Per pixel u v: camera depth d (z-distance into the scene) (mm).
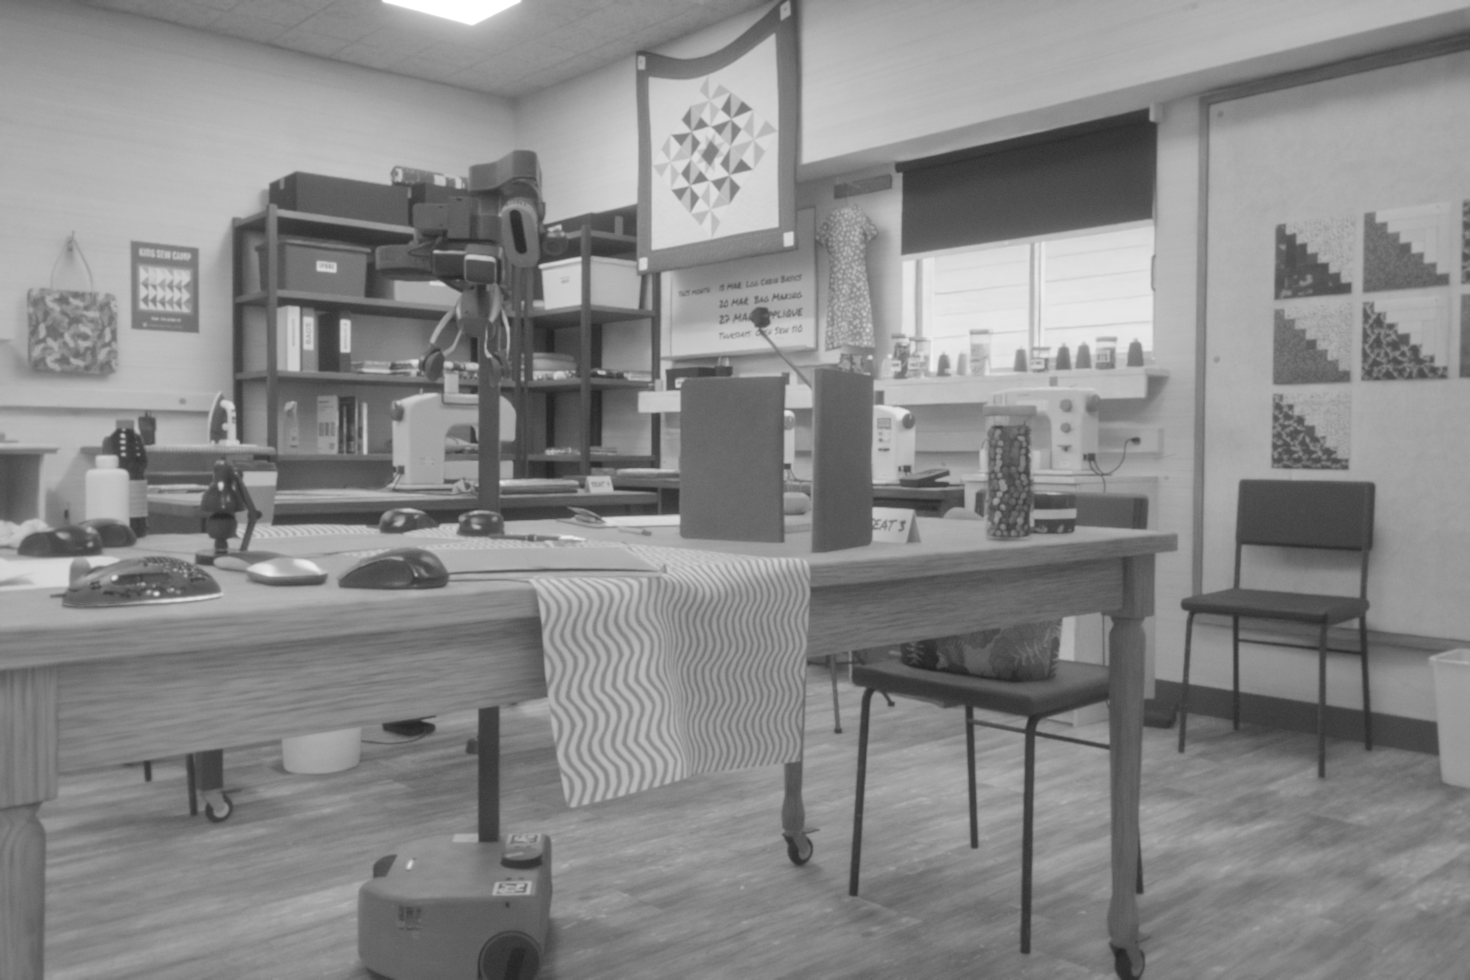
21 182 5265
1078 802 3134
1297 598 3611
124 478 1645
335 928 2286
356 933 2263
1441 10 3384
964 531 2018
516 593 1183
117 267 5527
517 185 2167
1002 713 4191
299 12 5498
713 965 2131
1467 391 3544
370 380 5860
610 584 1240
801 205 5571
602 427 6720
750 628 1373
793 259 5593
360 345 6305
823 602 1540
